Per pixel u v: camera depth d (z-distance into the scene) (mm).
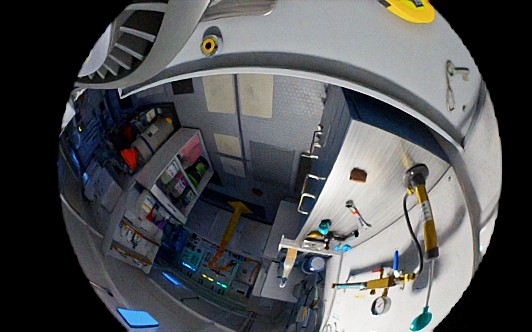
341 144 265
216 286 2198
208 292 1876
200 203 3136
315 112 1107
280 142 1426
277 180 1856
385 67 143
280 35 157
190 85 1149
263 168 1764
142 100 1412
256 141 1496
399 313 127
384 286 216
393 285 200
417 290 131
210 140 1669
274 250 1555
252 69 193
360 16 96
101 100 1265
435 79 101
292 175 1722
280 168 1683
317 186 482
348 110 247
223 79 1063
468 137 100
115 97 1454
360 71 166
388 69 143
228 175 2105
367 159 260
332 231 533
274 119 1258
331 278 727
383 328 128
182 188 1481
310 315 679
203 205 3111
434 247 114
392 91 165
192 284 1766
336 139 325
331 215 443
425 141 214
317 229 548
